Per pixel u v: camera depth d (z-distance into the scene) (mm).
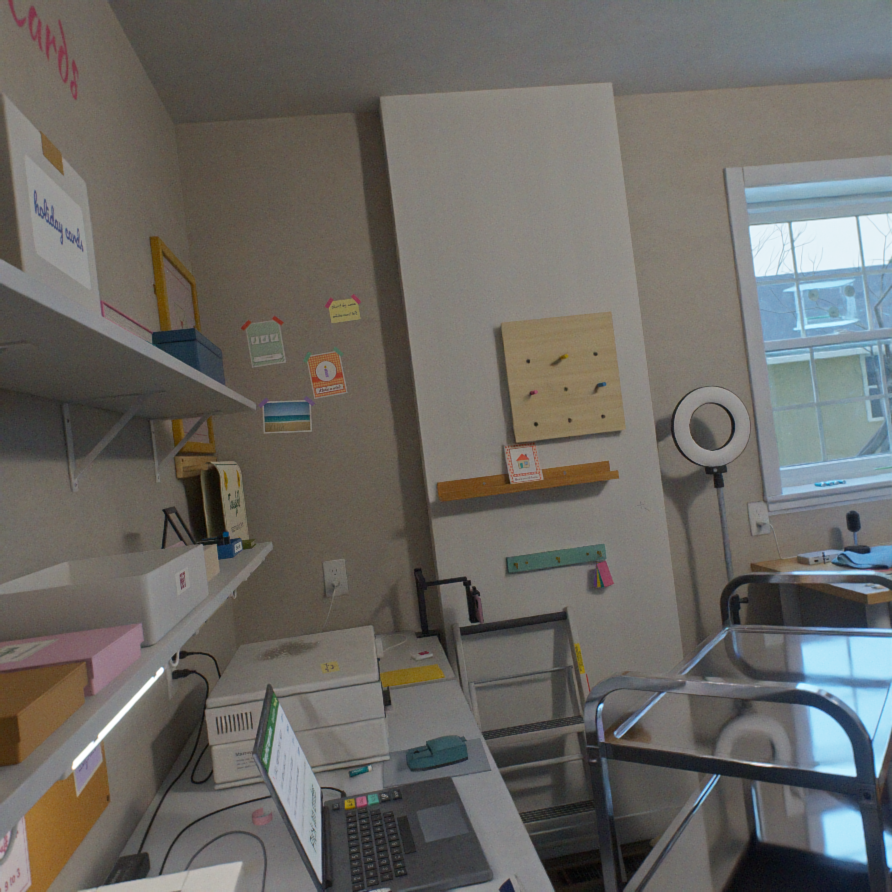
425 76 2297
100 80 1621
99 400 1198
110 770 1199
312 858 977
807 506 2638
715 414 2611
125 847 1210
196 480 2097
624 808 2436
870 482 2650
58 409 1165
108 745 1203
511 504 2413
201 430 2198
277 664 1570
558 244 2452
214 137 2422
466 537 2392
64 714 566
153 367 948
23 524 997
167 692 1567
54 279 645
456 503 2391
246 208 2429
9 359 778
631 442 2467
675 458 2589
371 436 2462
